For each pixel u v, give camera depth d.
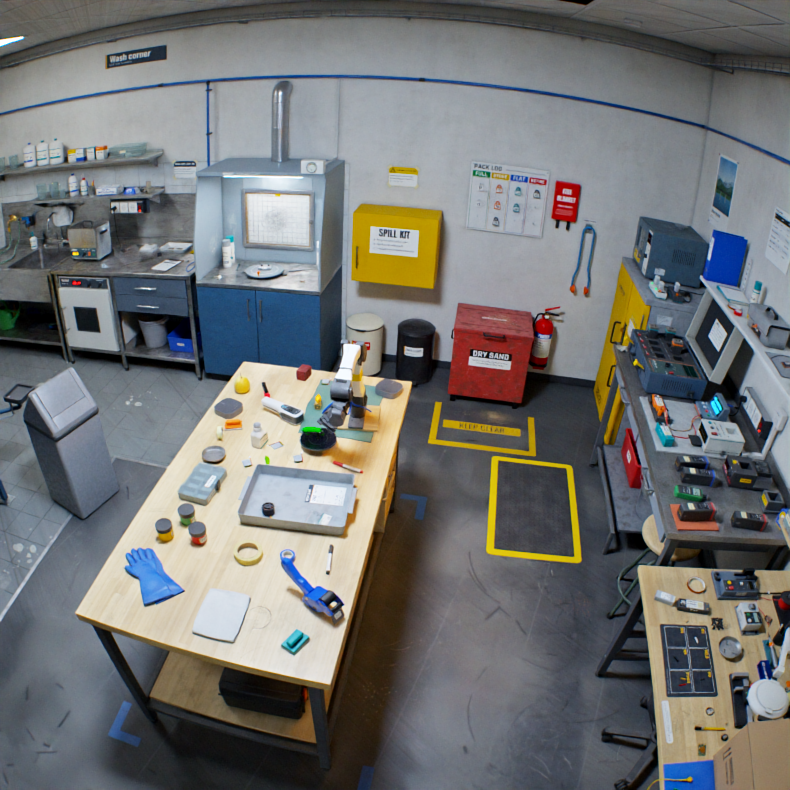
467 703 2.427
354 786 2.046
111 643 1.840
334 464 2.489
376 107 3.901
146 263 4.326
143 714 2.216
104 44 3.779
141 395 4.388
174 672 2.242
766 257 2.692
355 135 4.036
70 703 2.176
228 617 1.777
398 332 4.575
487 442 4.118
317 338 4.224
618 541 3.328
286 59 3.773
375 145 4.057
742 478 2.332
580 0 2.334
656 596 2.008
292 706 2.045
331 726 2.127
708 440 2.533
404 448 4.020
